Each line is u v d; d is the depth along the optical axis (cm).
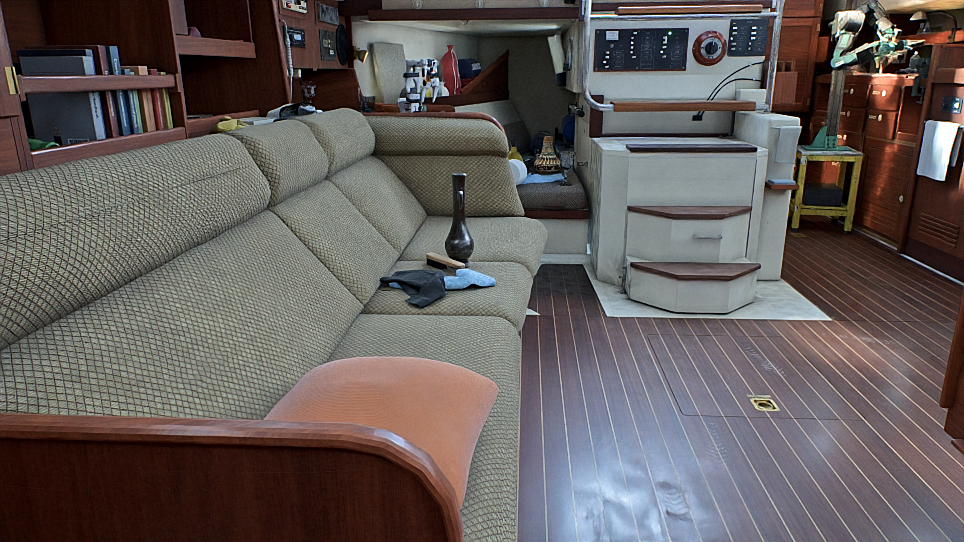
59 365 75.2
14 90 114.6
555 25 386.9
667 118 335.2
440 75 440.9
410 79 294.4
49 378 73.0
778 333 243.6
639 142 313.1
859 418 184.1
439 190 243.2
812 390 200.2
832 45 496.7
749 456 166.3
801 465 162.4
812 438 174.2
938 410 188.1
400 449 58.0
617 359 222.6
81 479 61.0
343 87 356.4
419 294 158.3
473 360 123.9
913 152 343.5
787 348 230.4
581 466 162.6
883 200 368.8
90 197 88.9
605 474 159.3
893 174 359.3
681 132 336.7
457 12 328.1
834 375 209.9
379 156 244.7
